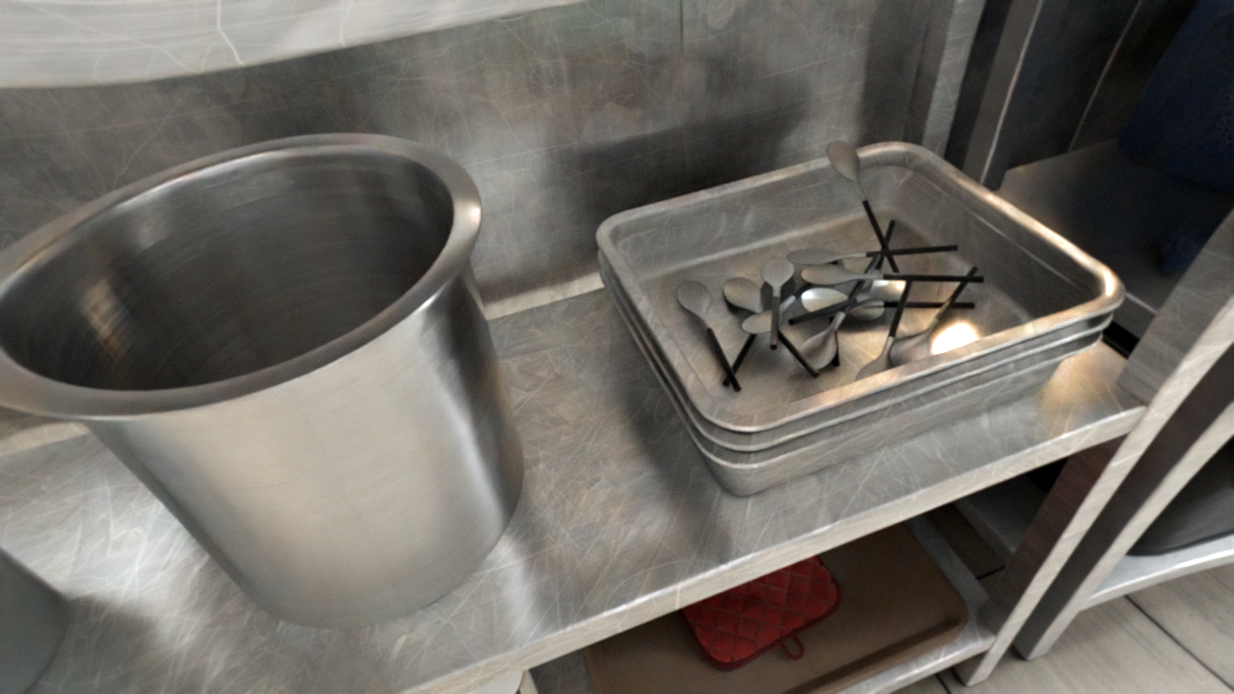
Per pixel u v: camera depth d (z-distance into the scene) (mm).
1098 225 719
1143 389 546
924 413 514
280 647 454
